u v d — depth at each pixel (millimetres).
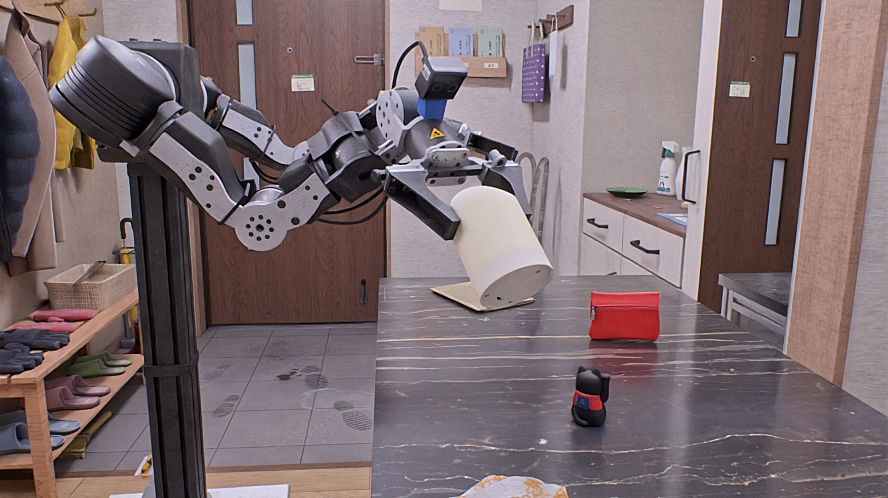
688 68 2577
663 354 1155
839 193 1117
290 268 3625
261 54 3397
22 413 2122
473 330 1274
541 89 3018
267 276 3622
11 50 2180
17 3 2187
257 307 3650
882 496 724
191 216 3353
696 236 1691
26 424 2111
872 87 1042
